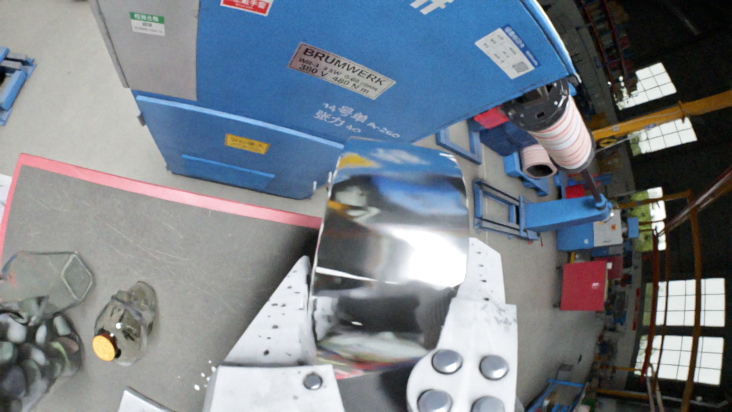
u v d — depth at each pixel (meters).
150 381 0.153
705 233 5.296
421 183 0.092
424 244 0.081
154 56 0.254
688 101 6.163
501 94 0.325
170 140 0.541
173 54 0.262
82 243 0.142
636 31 8.887
